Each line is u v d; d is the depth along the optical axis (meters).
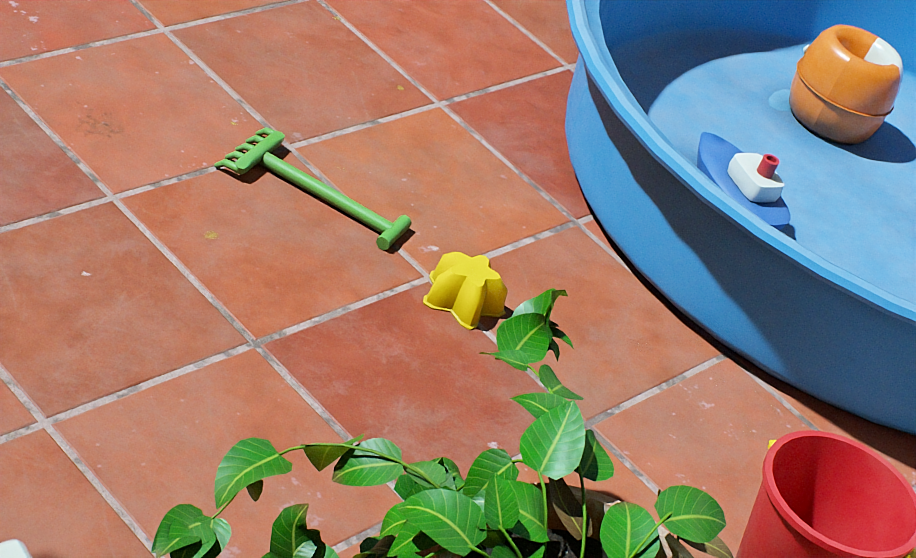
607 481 1.789
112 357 1.718
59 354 1.700
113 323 1.755
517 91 2.315
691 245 1.965
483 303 1.925
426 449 1.748
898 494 1.685
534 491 1.415
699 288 1.981
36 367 1.677
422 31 2.360
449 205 2.075
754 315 1.946
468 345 1.889
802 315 1.909
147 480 1.610
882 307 1.810
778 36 2.610
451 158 2.151
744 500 1.829
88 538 1.538
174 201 1.930
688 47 2.533
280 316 1.836
